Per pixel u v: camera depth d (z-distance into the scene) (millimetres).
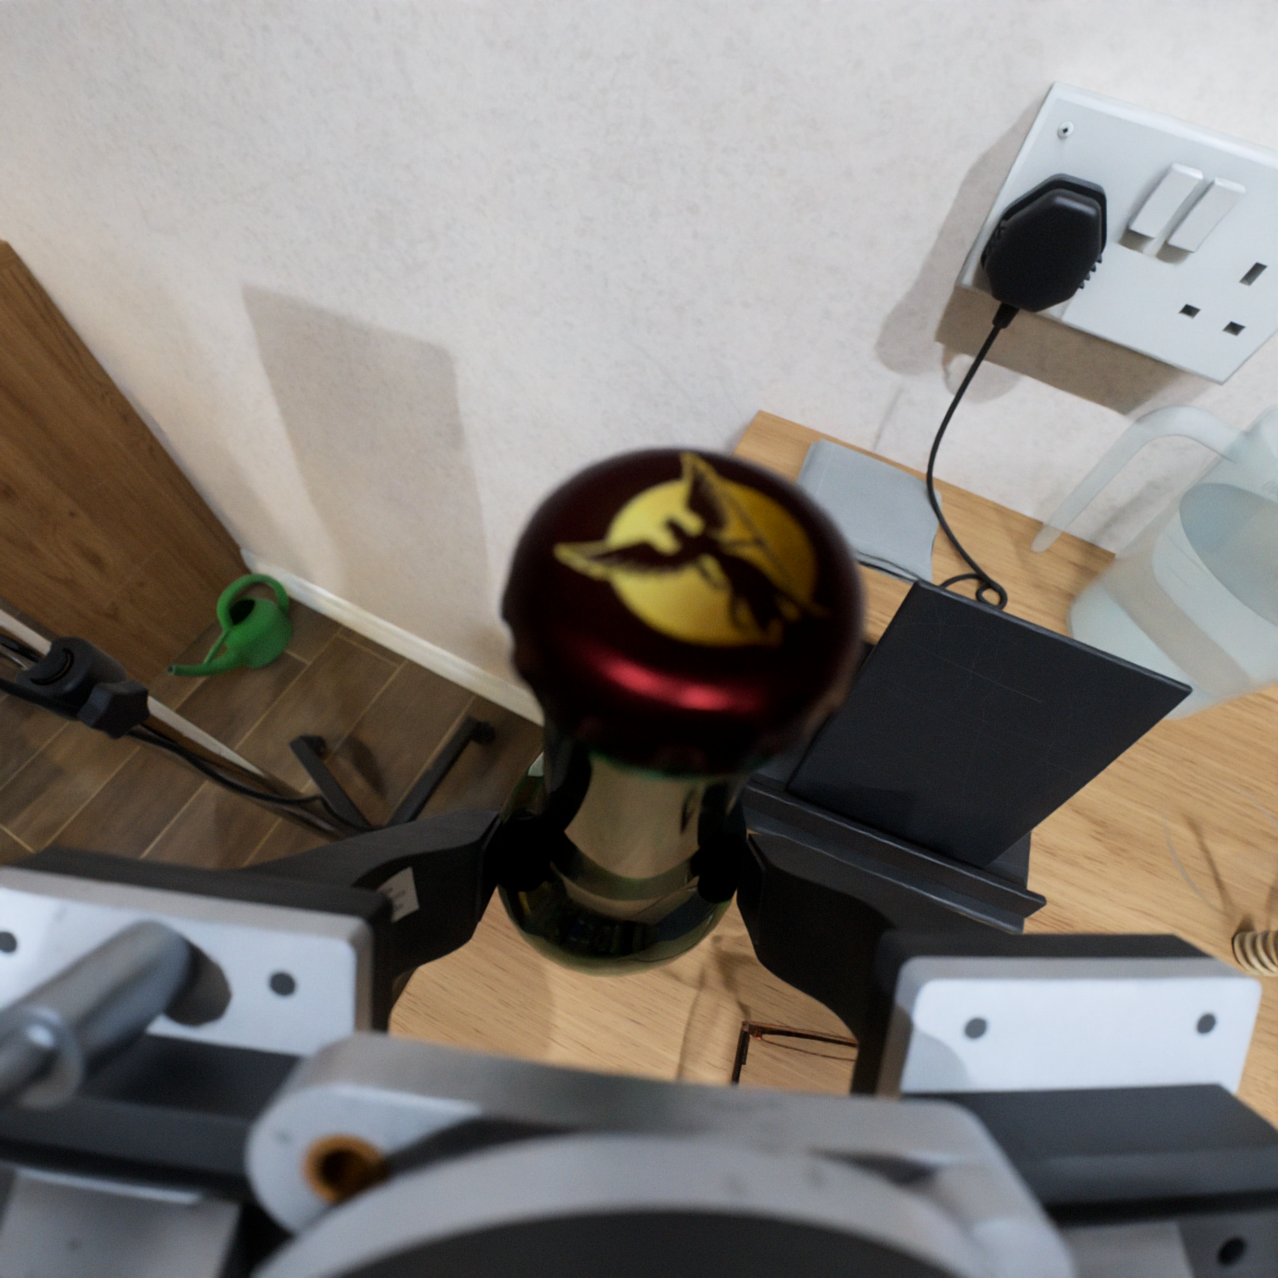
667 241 351
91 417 868
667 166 315
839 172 282
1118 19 197
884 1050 58
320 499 875
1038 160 222
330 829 749
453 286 448
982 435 361
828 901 98
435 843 100
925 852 230
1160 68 202
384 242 440
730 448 463
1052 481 362
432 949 98
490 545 755
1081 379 307
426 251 431
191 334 665
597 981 219
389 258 451
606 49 279
